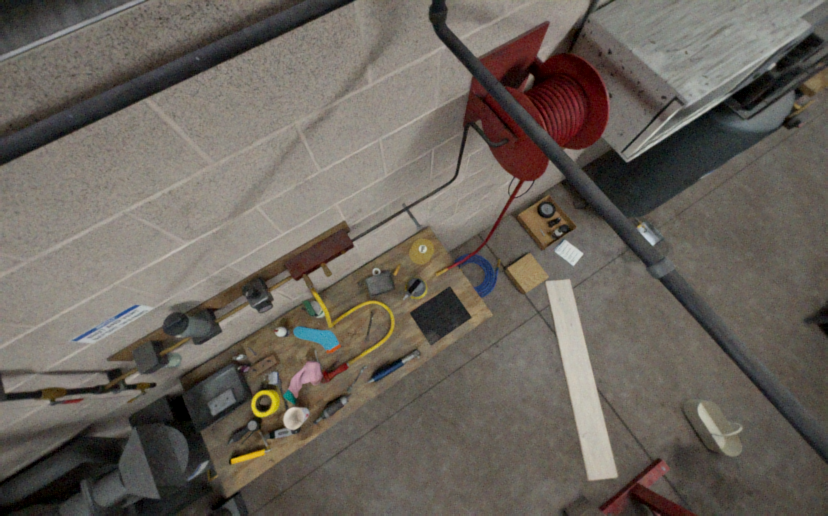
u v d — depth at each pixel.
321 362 1.664
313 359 1.669
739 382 2.420
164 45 0.503
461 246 2.773
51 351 0.943
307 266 1.254
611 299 2.619
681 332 2.534
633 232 0.517
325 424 1.578
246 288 1.159
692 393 2.403
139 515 1.891
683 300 0.491
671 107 0.973
